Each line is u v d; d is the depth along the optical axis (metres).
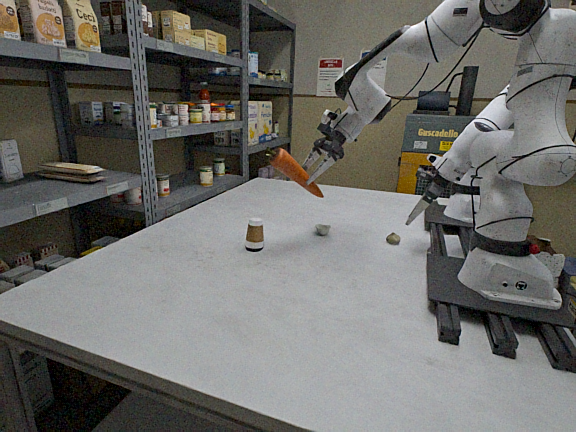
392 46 0.930
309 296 0.930
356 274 1.055
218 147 2.399
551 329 0.751
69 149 1.618
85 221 1.727
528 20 0.718
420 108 2.558
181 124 1.752
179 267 1.069
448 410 0.594
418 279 1.035
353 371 0.675
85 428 1.366
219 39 1.960
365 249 1.235
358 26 2.748
